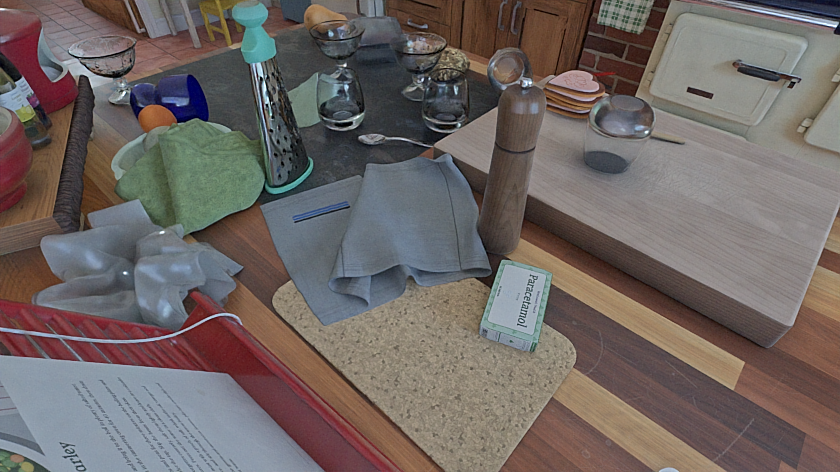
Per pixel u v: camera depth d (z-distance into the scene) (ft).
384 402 1.379
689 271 1.603
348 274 1.684
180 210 1.879
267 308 1.651
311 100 2.795
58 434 0.635
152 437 0.750
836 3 4.359
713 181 1.993
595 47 6.552
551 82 2.394
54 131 2.072
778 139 5.265
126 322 1.116
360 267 1.724
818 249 1.688
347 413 1.367
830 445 1.312
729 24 4.885
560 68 7.171
